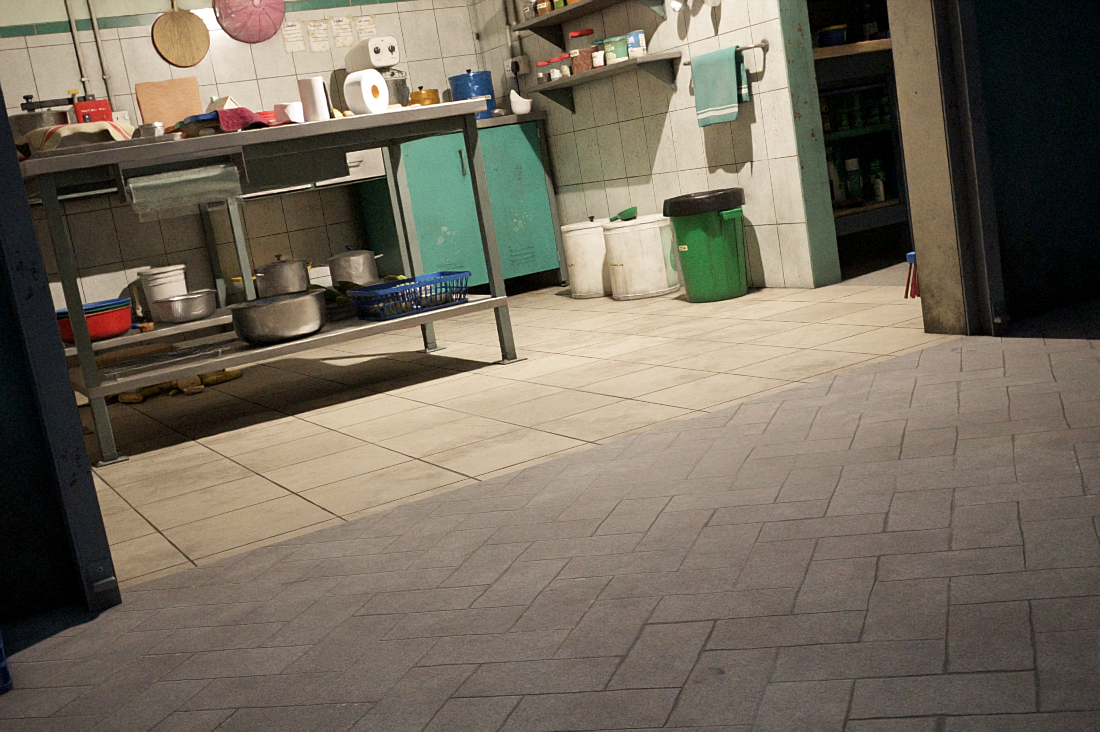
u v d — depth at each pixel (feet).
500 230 19.423
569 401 10.531
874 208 15.959
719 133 15.892
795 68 14.525
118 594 6.915
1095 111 11.105
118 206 18.411
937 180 10.394
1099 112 11.132
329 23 19.808
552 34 18.626
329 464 9.629
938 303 10.698
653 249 16.650
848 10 25.102
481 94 20.090
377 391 12.746
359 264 18.502
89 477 6.797
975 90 9.948
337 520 7.920
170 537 8.199
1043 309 10.941
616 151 18.119
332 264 18.567
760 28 14.747
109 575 6.872
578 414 9.938
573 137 19.099
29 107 16.560
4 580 6.883
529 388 11.461
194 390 14.735
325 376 14.454
